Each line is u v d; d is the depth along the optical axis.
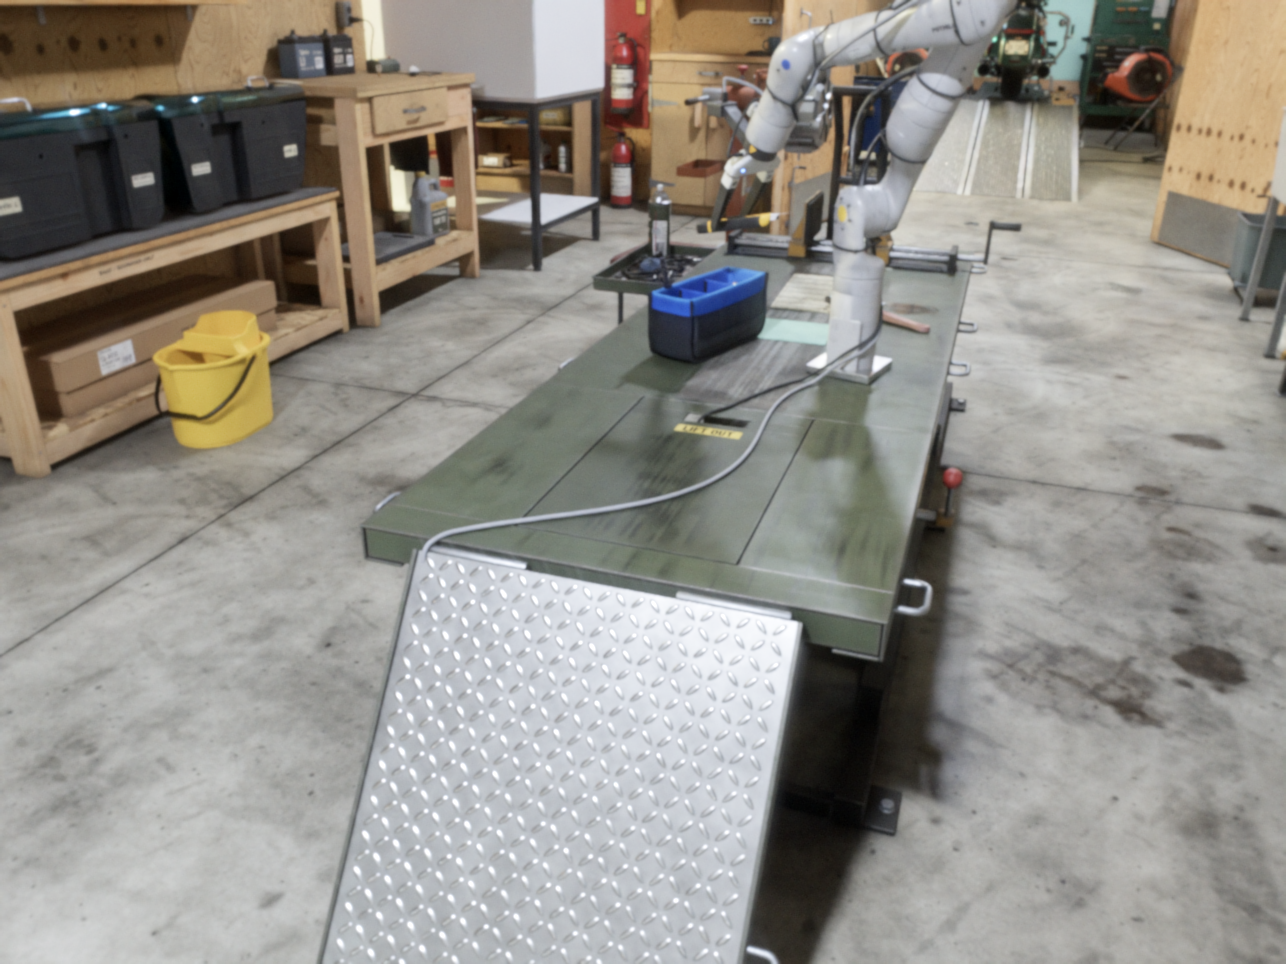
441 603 1.327
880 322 1.944
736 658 1.215
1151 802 1.710
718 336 2.033
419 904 1.253
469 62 4.677
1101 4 11.082
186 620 2.170
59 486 2.751
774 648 1.206
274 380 3.532
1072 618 2.224
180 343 3.067
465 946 1.228
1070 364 3.810
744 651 1.215
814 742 1.840
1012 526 2.615
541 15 4.556
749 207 2.016
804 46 1.700
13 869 1.543
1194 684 2.011
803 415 1.779
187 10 3.622
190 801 1.682
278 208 3.535
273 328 3.726
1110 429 3.227
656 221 2.977
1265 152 4.949
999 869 1.573
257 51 3.993
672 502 1.463
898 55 9.782
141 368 3.150
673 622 1.244
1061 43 11.409
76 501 2.671
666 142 6.165
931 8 1.528
